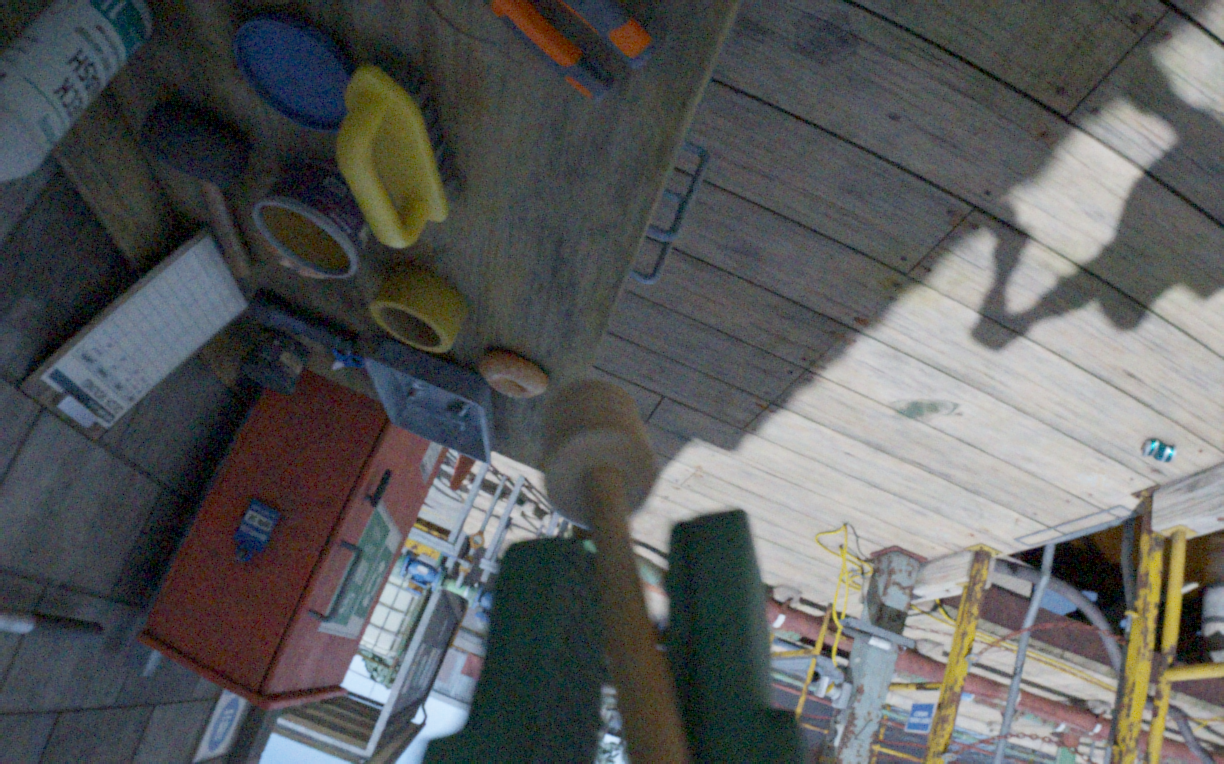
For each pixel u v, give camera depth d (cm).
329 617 124.1
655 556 541.4
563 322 76.2
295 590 120.2
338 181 64.1
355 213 65.3
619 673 7.7
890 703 742.5
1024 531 280.9
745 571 9.0
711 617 8.5
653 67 42.6
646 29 40.2
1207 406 169.4
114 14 47.5
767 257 193.7
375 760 721.2
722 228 190.1
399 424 119.1
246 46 52.2
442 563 767.7
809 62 134.3
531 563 9.9
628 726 6.9
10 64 42.2
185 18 51.5
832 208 168.0
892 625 334.7
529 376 86.9
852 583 423.6
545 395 95.8
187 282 89.8
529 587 9.6
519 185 58.1
